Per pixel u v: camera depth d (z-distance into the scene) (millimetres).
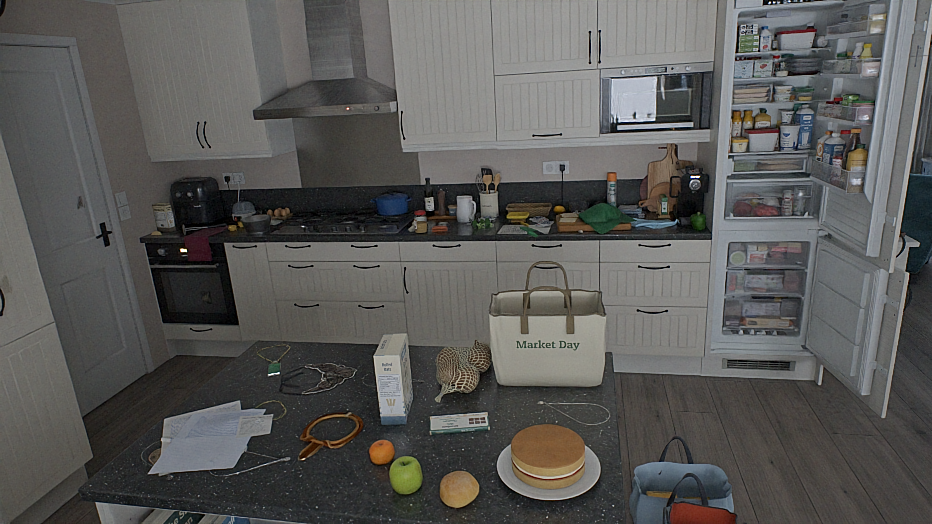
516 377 1774
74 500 2824
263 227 3906
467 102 3521
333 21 3659
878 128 2536
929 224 4525
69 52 3454
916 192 4491
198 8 3677
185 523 1590
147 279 4057
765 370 3486
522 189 3975
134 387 3885
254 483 1425
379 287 3756
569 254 3444
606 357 1930
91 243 3611
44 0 3289
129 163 3898
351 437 1576
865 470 2680
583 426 1567
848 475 2655
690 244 3289
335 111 3570
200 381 3908
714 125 3193
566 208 3954
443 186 4079
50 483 2653
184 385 3868
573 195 3919
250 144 3882
